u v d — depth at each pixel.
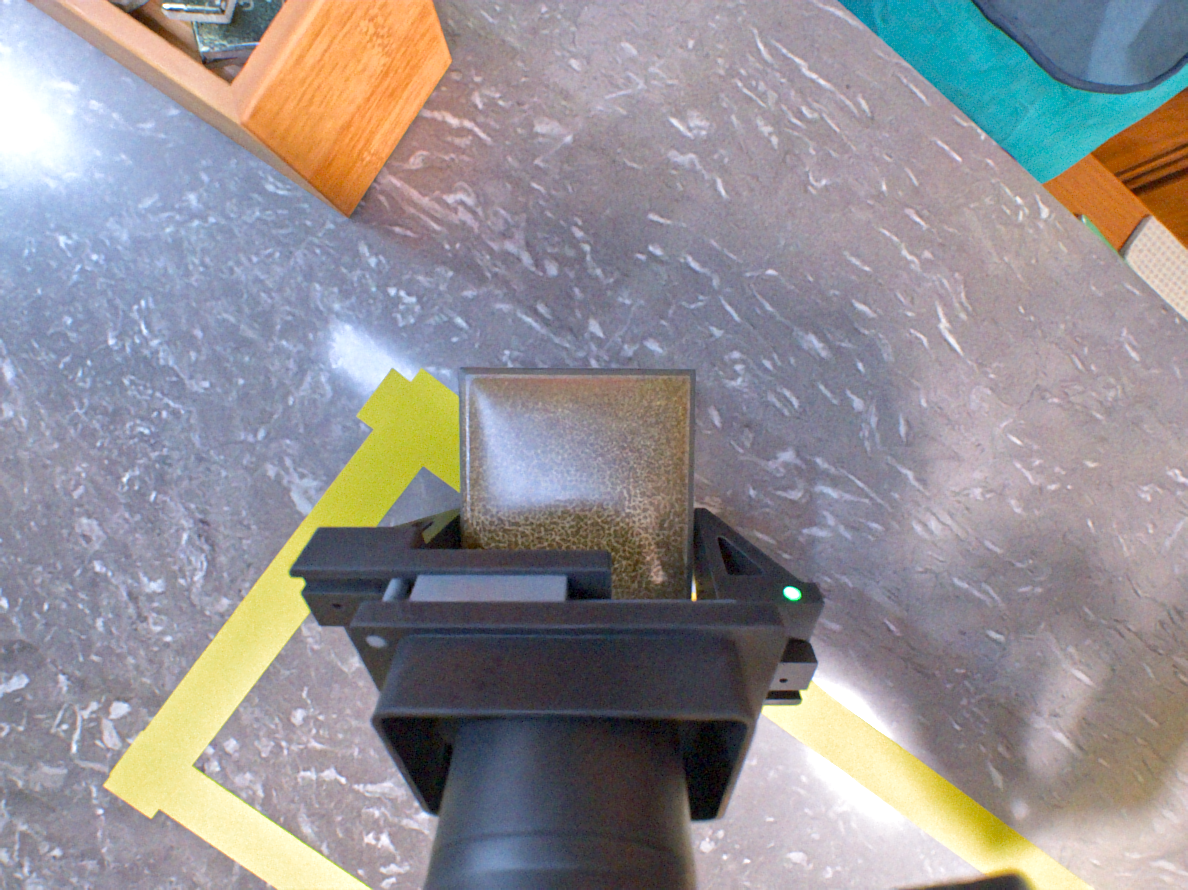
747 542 0.168
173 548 0.210
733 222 0.211
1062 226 0.216
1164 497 0.226
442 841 0.095
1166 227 0.619
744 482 0.218
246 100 0.134
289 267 0.205
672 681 0.106
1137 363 0.221
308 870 0.221
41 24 0.195
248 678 0.214
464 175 0.205
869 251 0.214
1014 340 0.218
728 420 0.216
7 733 0.212
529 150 0.205
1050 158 0.422
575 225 0.208
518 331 0.210
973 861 0.233
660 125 0.207
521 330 0.210
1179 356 0.222
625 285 0.210
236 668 0.214
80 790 0.215
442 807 0.103
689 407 0.170
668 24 0.204
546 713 0.101
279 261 0.204
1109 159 0.622
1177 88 0.360
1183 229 0.630
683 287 0.211
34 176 0.198
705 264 0.211
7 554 0.207
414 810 0.221
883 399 0.218
